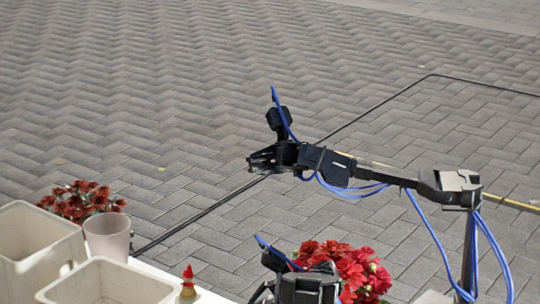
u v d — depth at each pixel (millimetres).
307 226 3400
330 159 1578
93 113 4639
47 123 4497
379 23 6475
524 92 4918
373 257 2106
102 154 4099
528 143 4207
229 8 6959
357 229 3375
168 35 6182
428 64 5469
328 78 5203
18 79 5235
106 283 1786
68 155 4090
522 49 5809
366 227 3390
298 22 6508
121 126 4450
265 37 6106
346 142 4228
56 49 5849
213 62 5525
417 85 5069
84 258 1852
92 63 5526
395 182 1578
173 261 3144
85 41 6051
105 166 3965
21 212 1958
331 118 4547
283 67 5412
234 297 2915
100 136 4321
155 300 1712
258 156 1682
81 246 1837
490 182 3777
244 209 3544
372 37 6093
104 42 6008
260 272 3070
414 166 3951
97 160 4032
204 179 3827
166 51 5777
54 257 1774
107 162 4009
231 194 3662
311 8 6954
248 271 3078
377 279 2055
